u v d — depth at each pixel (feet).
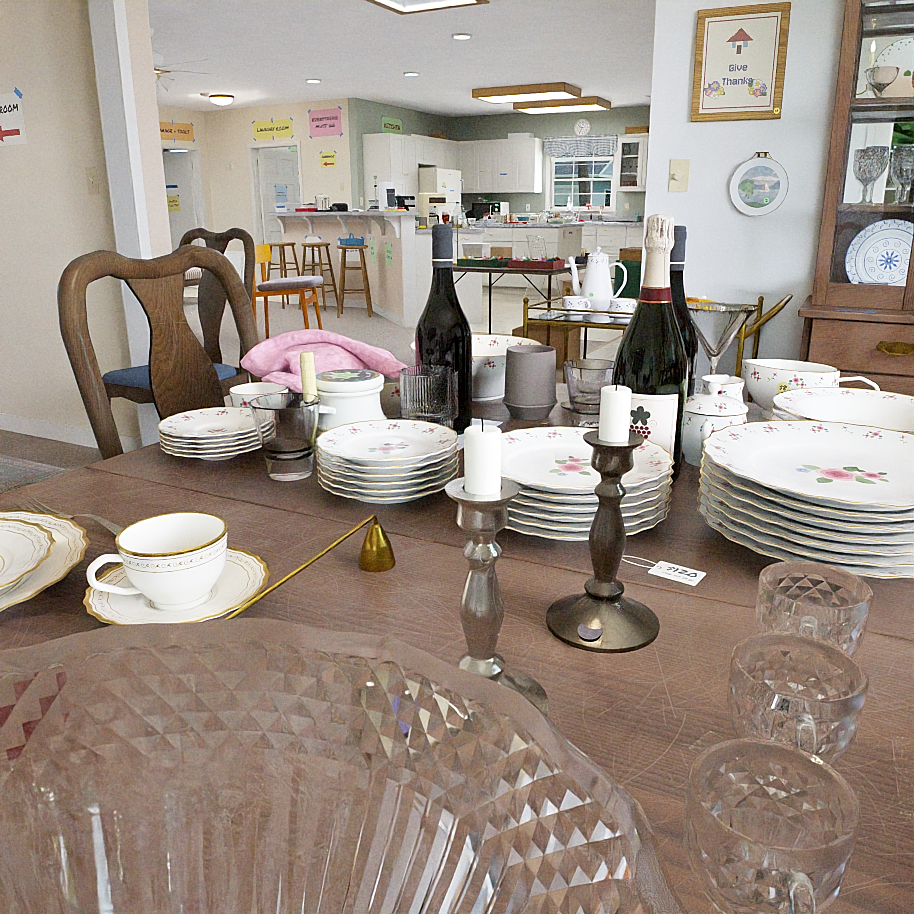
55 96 10.369
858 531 2.214
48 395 12.250
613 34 22.010
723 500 2.336
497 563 2.350
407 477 2.818
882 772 1.452
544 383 3.872
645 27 21.117
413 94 33.512
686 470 3.181
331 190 36.115
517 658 1.849
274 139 36.762
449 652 1.876
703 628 1.976
